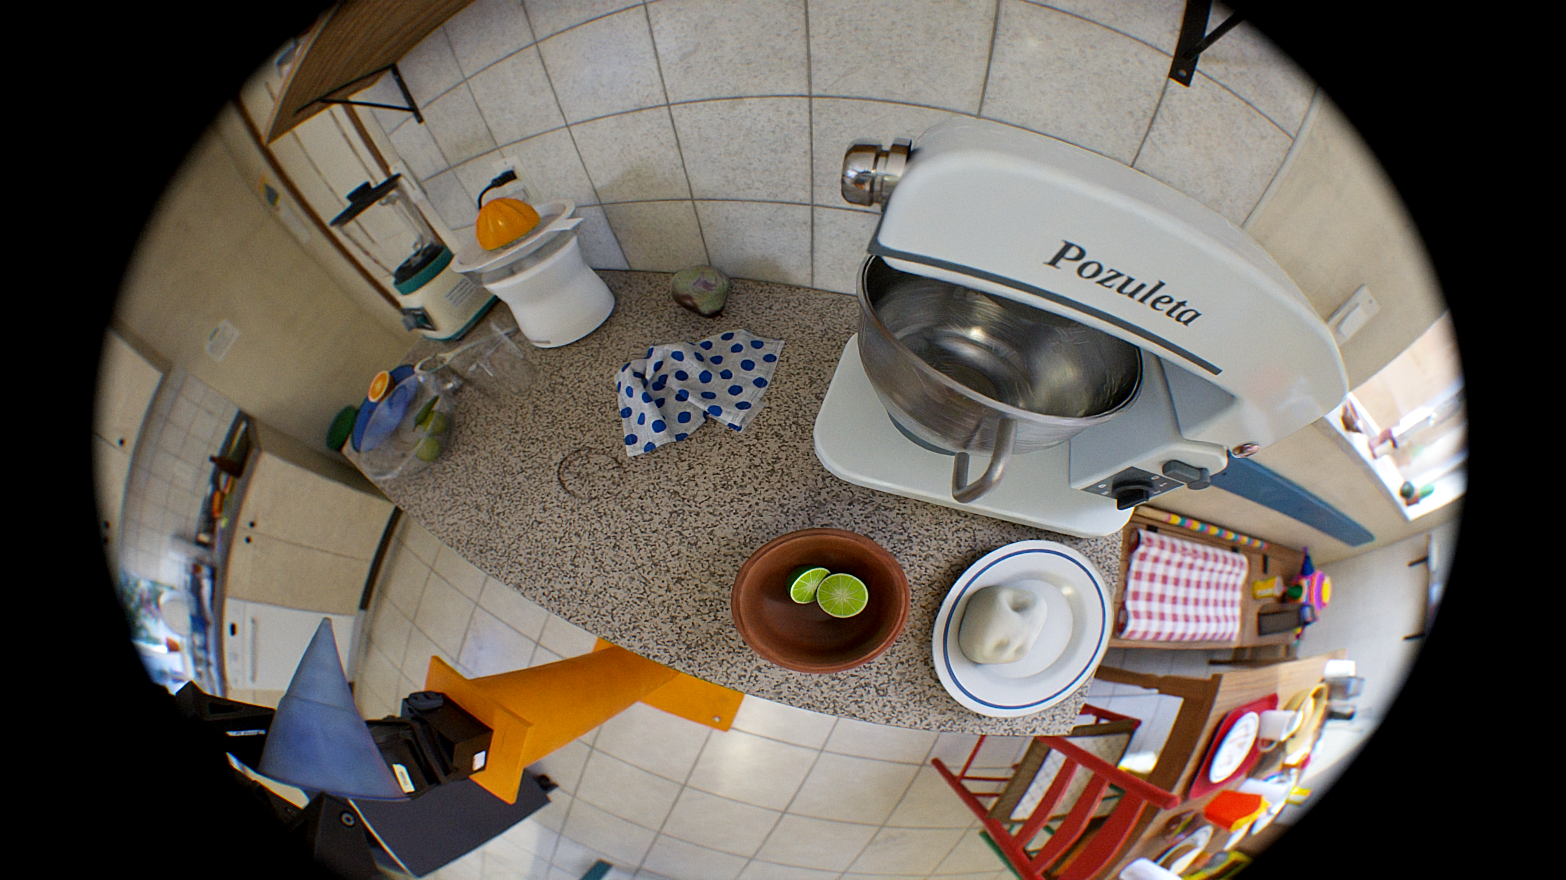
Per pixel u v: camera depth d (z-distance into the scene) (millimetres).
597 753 828
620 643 290
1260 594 472
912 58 150
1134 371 185
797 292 487
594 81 207
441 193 383
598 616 302
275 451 600
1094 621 252
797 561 304
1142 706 718
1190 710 286
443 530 346
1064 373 276
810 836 644
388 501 1166
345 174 284
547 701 347
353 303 1016
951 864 477
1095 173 85
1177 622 526
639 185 366
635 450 382
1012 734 219
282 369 731
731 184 346
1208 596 546
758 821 692
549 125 267
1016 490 306
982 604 260
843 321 455
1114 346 214
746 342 434
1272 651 455
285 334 692
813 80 197
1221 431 145
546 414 415
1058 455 318
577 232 471
